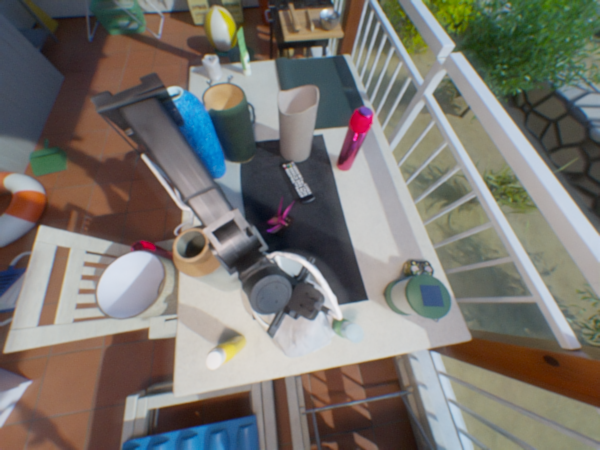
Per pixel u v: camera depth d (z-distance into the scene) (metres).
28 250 1.353
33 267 0.527
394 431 1.029
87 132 1.749
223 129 0.599
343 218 0.678
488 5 1.312
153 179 1.578
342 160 0.708
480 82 0.597
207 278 0.414
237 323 0.558
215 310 0.569
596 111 1.533
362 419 1.045
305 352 0.498
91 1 2.315
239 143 0.659
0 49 1.532
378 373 1.121
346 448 1.002
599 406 0.403
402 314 0.552
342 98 0.896
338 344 0.542
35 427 1.015
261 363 0.523
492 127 0.553
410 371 0.877
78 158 1.643
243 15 2.356
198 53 2.193
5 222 1.278
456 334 0.555
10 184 1.380
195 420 1.034
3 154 1.470
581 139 1.534
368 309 0.576
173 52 2.193
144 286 0.766
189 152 0.269
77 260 0.626
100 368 1.111
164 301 0.601
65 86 1.965
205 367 0.518
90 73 2.043
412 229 0.671
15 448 0.985
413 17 0.774
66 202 1.492
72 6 2.329
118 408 1.048
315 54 1.968
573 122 1.562
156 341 1.164
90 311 0.626
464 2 2.013
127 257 0.627
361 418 1.046
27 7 1.961
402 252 0.641
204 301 0.578
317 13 1.031
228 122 0.576
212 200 0.280
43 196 1.441
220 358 0.390
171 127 0.262
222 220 0.281
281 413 1.049
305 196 0.681
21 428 1.013
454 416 0.850
